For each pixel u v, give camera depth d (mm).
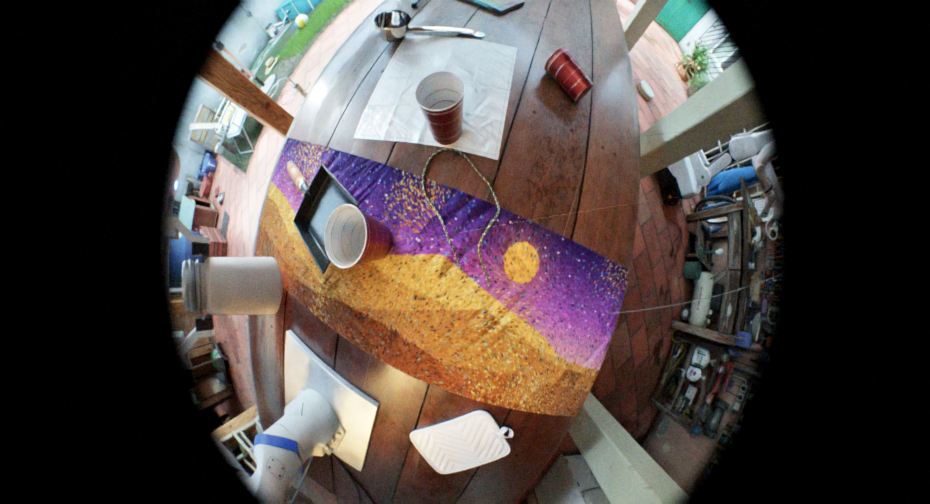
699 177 823
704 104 334
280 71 1272
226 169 1160
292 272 353
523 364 353
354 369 343
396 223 367
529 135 387
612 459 398
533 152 385
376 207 369
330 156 376
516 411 345
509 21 420
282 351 336
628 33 963
